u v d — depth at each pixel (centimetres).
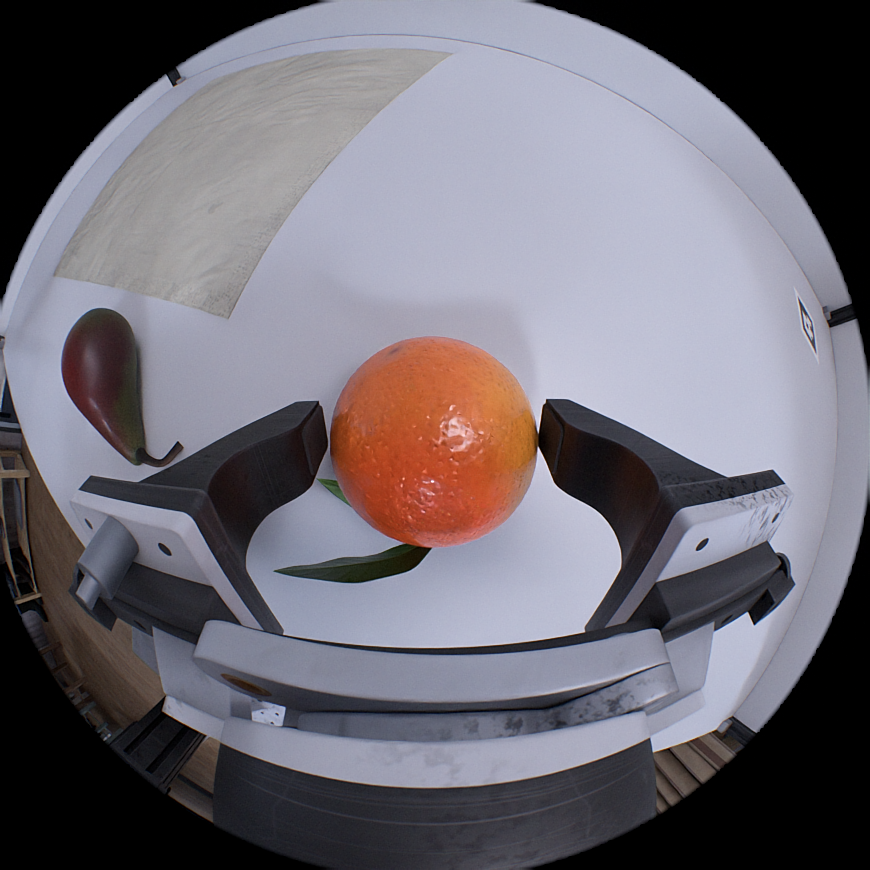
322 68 17.5
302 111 16.9
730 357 17.0
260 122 16.9
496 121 17.3
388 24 15.8
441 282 16.5
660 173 17.7
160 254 16.1
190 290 16.1
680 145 18.4
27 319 15.4
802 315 18.0
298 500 15.8
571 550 16.1
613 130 17.9
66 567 78.9
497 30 14.5
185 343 16.0
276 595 15.6
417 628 15.7
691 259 17.2
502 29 14.1
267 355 16.1
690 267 17.2
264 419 9.6
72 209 16.2
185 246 16.2
